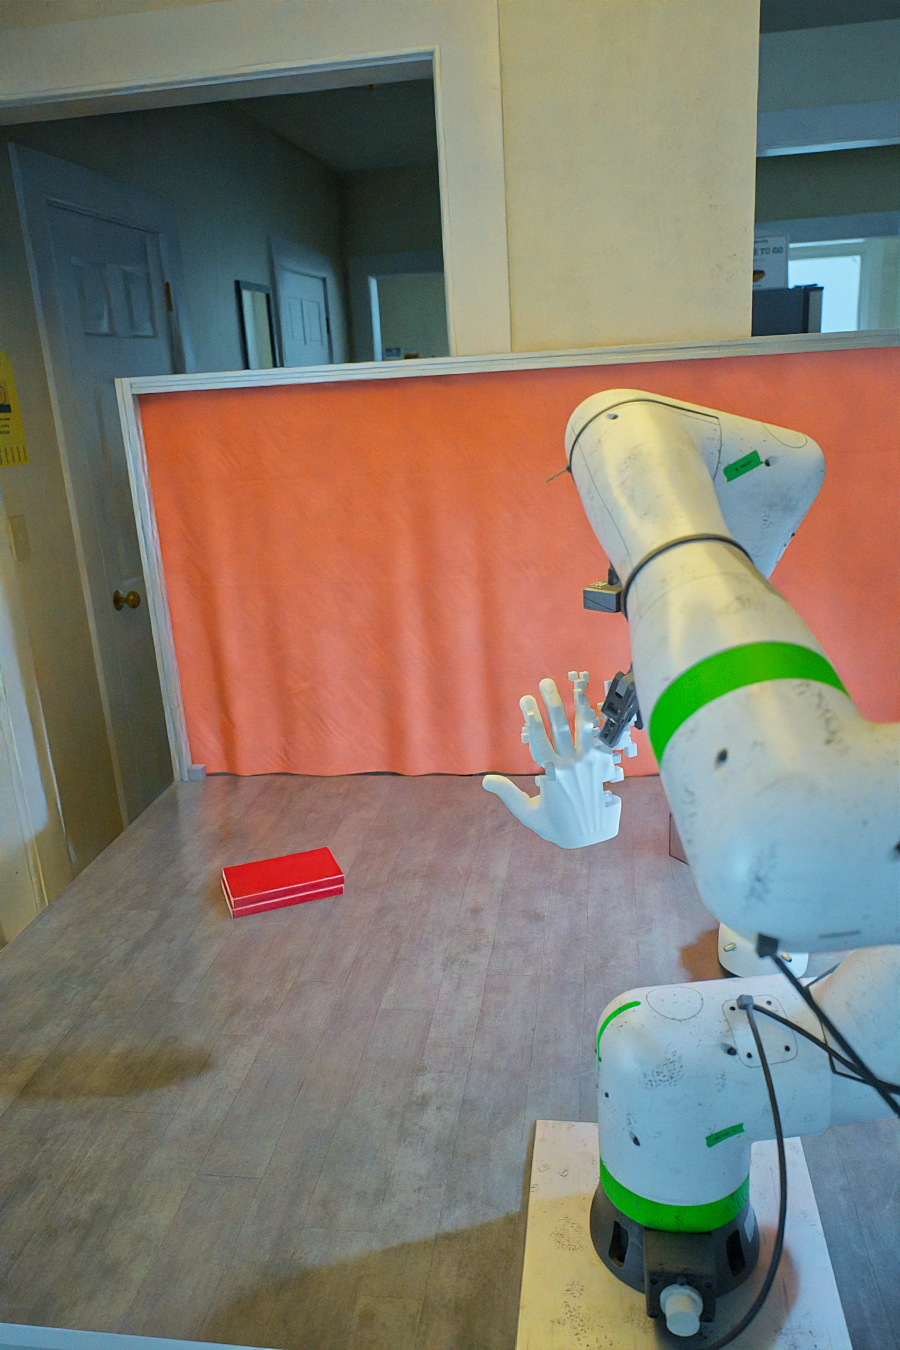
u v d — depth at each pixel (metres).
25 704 2.360
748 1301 0.881
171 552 2.040
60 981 1.440
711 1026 0.856
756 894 0.529
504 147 1.795
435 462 1.897
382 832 1.843
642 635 0.679
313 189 5.213
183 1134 1.132
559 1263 0.930
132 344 3.235
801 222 5.347
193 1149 1.108
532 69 1.751
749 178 1.751
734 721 0.574
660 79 1.727
